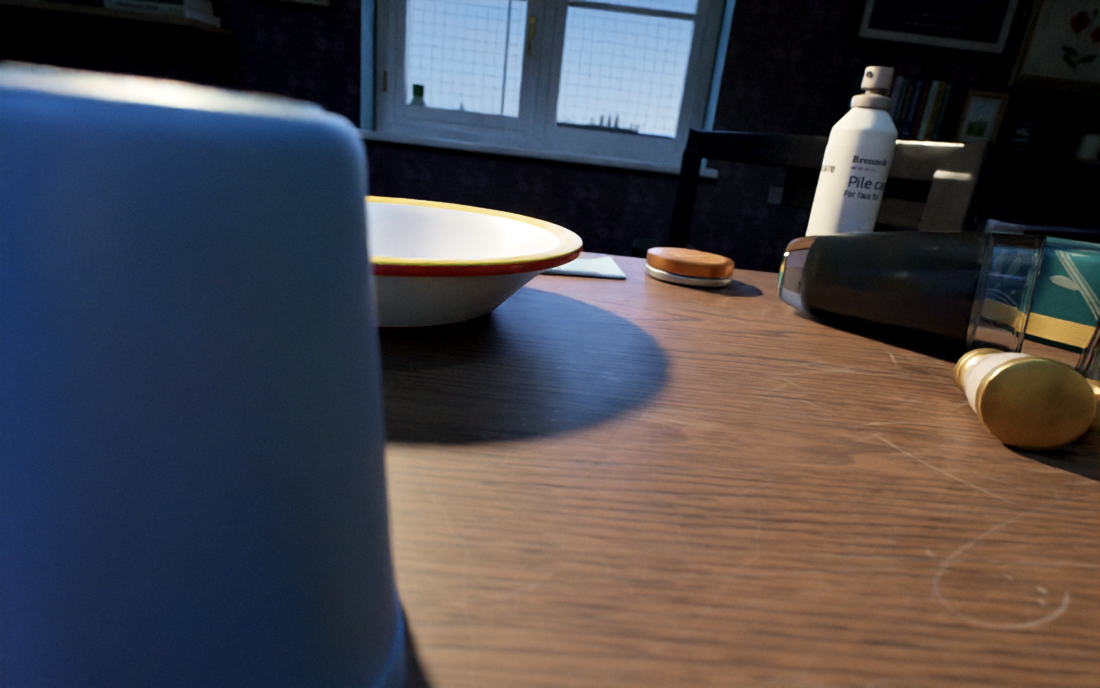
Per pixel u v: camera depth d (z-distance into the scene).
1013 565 0.159
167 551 0.071
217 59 1.907
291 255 0.071
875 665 0.121
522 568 0.138
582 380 0.253
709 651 0.120
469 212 0.412
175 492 0.069
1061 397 0.223
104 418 0.064
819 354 0.327
